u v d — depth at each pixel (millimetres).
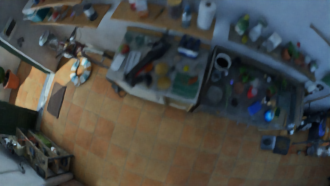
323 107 1598
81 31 2050
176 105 2292
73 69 2494
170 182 2058
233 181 2010
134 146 2208
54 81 2506
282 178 1922
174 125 2271
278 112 1382
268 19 877
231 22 1105
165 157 2160
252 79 1515
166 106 2341
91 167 2118
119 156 2171
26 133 2004
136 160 2154
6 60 2136
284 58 1021
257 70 1538
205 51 1556
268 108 1433
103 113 2336
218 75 1497
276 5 716
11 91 2514
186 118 2291
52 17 1225
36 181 1161
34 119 2265
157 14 1126
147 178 2080
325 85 1092
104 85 2446
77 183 1955
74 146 2204
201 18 989
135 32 1636
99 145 2213
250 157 2094
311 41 781
